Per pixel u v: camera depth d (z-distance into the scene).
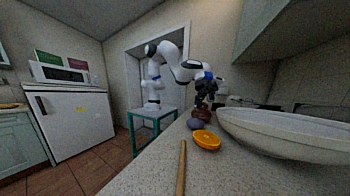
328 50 0.298
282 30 0.260
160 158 0.149
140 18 0.907
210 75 0.296
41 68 0.623
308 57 0.355
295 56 0.408
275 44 0.332
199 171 0.125
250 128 0.136
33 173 0.684
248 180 0.113
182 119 0.378
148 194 0.095
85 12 0.860
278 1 0.211
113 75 1.407
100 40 1.316
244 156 0.157
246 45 0.362
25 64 0.813
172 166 0.133
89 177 0.659
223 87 0.671
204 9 0.621
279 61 0.501
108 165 0.770
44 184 0.604
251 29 0.342
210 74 0.301
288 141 0.110
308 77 0.346
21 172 0.638
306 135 0.096
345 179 0.116
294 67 0.407
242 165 0.136
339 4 0.184
